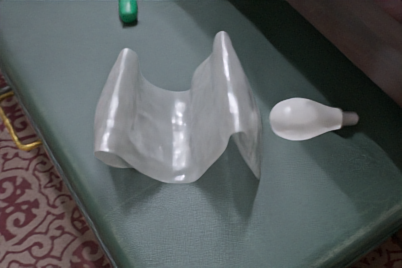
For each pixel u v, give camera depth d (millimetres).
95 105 498
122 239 425
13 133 653
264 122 491
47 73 521
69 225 866
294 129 452
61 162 479
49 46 541
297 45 556
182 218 433
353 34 453
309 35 568
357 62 465
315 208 445
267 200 445
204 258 414
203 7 581
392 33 368
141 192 447
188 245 420
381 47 431
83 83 513
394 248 868
